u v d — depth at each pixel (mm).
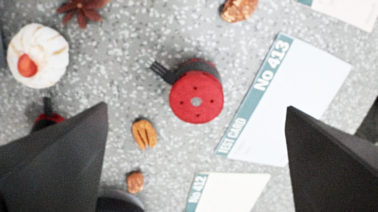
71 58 187
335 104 239
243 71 209
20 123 216
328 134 77
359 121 257
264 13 182
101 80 201
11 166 52
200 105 179
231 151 256
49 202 64
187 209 308
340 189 67
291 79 215
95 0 159
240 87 217
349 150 65
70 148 78
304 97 227
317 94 226
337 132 78
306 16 185
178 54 196
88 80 200
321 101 232
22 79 167
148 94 213
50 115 207
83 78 198
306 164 90
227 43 194
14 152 59
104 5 161
